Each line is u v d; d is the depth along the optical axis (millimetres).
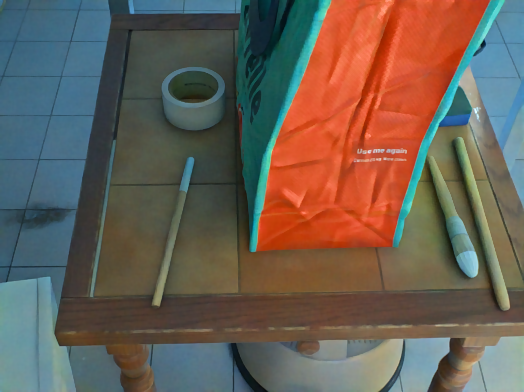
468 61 752
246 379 1614
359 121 820
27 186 2037
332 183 875
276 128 784
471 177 1037
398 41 750
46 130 2197
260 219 909
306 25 695
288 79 734
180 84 1147
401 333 896
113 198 1018
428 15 731
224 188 1035
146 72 1214
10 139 2167
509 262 953
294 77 724
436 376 1151
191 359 1673
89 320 880
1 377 811
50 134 2185
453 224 965
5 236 1912
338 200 894
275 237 943
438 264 949
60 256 1870
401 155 857
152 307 895
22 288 896
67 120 2229
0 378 810
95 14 2624
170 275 929
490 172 1066
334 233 937
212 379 1639
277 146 812
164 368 1656
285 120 780
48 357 832
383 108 811
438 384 1147
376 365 1482
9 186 2036
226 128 1122
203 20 1320
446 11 727
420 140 837
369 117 817
